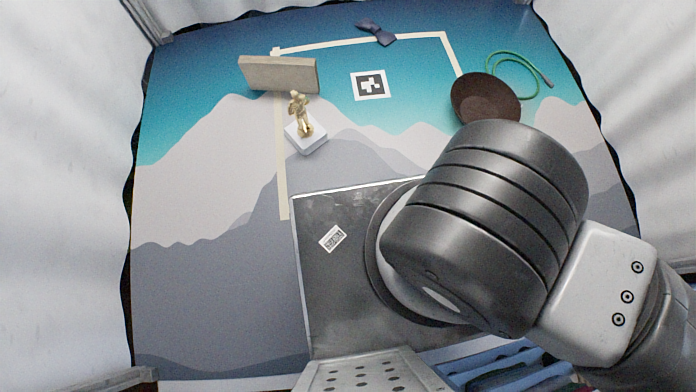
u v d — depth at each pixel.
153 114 0.686
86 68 0.484
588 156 0.646
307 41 0.751
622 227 0.587
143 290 0.549
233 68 0.725
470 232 0.144
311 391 0.201
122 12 0.611
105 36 0.563
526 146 0.158
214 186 0.622
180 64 0.737
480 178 0.158
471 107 0.682
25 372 0.278
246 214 0.603
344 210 0.348
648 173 0.554
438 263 0.143
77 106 0.480
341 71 0.716
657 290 0.124
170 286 0.554
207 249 0.579
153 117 0.683
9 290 0.298
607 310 0.134
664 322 0.115
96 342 0.433
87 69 0.487
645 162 0.555
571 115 0.684
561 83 0.718
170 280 0.558
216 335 0.526
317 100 0.689
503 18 0.795
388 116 0.674
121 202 0.604
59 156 0.430
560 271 0.165
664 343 0.111
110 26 0.578
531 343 1.142
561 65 0.740
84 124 0.490
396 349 0.287
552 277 0.147
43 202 0.368
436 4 0.805
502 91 0.663
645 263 0.136
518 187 0.150
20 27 0.325
